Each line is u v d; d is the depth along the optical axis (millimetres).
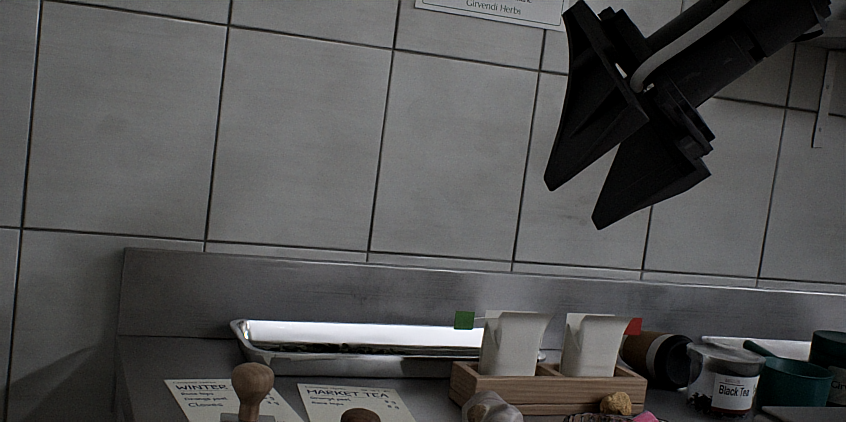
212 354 1078
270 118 1148
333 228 1194
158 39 1093
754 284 1426
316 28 1152
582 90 639
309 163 1172
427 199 1230
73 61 1066
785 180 1418
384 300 1208
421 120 1213
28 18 1044
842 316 1466
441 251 1247
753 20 609
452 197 1242
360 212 1203
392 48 1190
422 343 1207
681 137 632
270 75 1141
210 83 1119
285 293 1164
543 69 1260
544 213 1290
